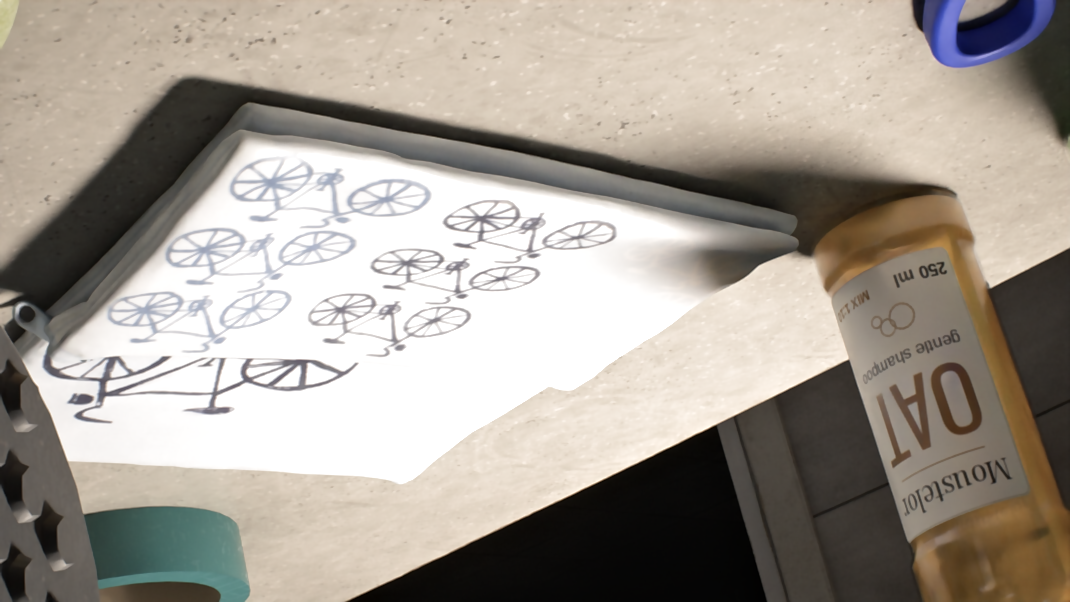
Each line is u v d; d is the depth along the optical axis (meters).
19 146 0.364
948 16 0.387
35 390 0.084
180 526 0.606
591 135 0.422
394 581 3.949
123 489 0.580
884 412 0.485
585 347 0.510
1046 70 0.446
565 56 0.384
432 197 0.395
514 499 0.697
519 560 4.033
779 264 0.529
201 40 0.345
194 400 0.498
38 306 0.437
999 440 0.466
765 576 2.039
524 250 0.435
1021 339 1.863
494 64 0.381
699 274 0.476
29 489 0.082
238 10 0.338
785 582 2.004
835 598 1.959
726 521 4.160
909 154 0.476
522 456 0.647
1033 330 1.854
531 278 0.456
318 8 0.344
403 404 0.535
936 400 0.473
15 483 0.081
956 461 0.466
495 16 0.363
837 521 1.984
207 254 0.392
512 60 0.381
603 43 0.383
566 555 4.094
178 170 0.391
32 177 0.378
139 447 0.516
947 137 0.471
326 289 0.437
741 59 0.404
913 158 0.479
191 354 0.440
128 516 0.597
